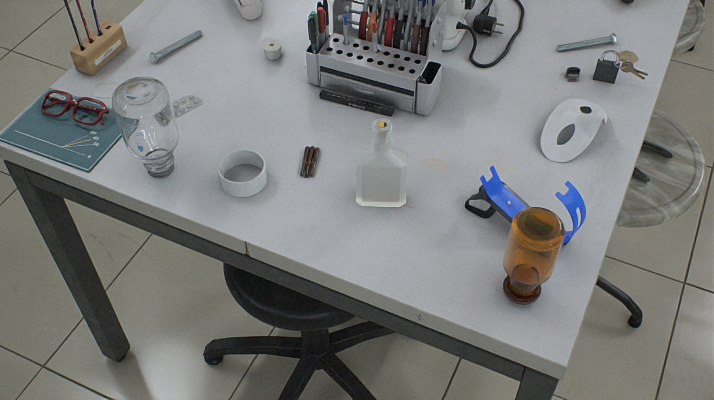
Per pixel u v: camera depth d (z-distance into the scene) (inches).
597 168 51.04
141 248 84.37
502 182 47.92
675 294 80.26
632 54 58.53
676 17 61.58
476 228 47.82
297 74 57.27
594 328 77.66
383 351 76.08
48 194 57.07
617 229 85.82
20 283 81.45
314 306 56.06
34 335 77.40
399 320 46.09
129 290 80.83
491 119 54.09
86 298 66.19
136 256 83.67
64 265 63.08
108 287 81.15
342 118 54.21
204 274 82.09
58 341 76.95
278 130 53.46
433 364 75.14
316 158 51.35
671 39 59.78
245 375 74.46
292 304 56.17
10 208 88.09
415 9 53.45
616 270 82.24
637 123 53.78
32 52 106.15
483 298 44.50
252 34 60.37
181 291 80.71
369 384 73.78
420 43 53.65
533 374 43.84
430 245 46.98
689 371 74.53
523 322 43.46
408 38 53.89
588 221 48.15
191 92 56.03
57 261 63.14
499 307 44.11
